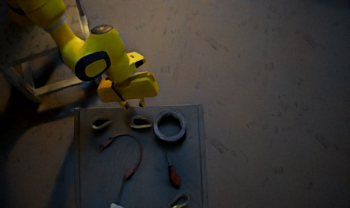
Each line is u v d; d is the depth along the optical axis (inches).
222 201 87.97
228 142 90.97
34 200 87.27
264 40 96.67
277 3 99.02
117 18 97.40
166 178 61.09
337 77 94.87
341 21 98.32
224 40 96.48
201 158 61.86
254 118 92.30
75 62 51.84
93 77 52.69
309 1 99.38
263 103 93.13
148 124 62.36
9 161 89.14
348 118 92.59
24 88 81.02
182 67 94.79
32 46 68.98
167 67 94.74
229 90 93.71
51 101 92.51
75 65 51.74
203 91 93.56
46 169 88.93
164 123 63.01
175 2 98.57
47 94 88.55
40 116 91.66
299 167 89.84
